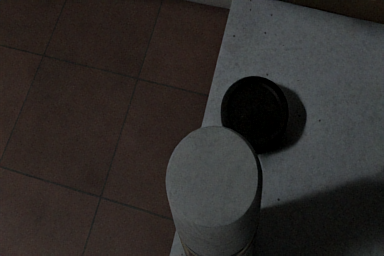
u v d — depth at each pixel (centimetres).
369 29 50.2
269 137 43.1
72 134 119.5
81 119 121.0
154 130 117.6
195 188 25.2
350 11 50.1
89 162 115.9
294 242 42.2
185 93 120.9
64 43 131.1
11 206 113.4
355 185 43.7
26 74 128.3
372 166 44.2
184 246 30.2
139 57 126.8
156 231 107.4
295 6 52.3
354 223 42.3
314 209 43.2
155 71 124.5
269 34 51.2
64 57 129.2
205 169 25.5
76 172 115.2
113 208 110.6
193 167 25.6
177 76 123.2
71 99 123.7
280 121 43.7
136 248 106.3
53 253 107.8
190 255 30.9
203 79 122.0
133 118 119.6
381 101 46.7
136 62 126.2
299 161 45.1
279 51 50.2
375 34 49.9
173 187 25.3
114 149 116.7
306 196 43.7
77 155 117.0
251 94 45.3
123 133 118.2
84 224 109.8
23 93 125.9
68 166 116.1
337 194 43.5
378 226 42.0
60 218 110.9
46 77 127.2
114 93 123.1
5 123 122.8
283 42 50.6
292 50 50.1
